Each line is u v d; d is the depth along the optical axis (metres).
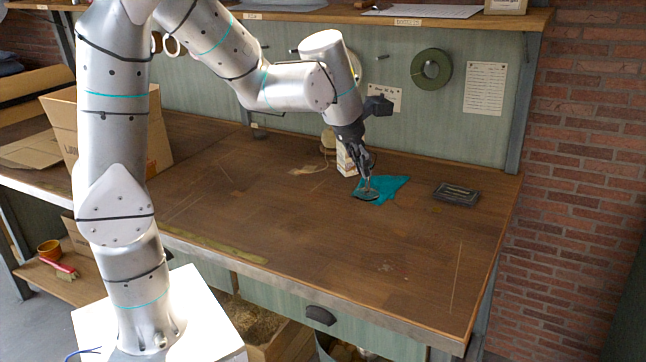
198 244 1.212
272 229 1.255
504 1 1.125
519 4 1.115
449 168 1.523
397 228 1.227
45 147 1.773
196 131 1.945
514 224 1.612
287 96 0.899
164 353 0.942
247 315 1.788
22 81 2.029
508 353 1.879
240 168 1.603
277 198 1.404
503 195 1.352
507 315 1.799
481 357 1.845
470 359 1.687
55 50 2.563
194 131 1.946
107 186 0.709
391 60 1.526
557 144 1.420
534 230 1.584
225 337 0.971
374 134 1.689
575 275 1.578
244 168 1.601
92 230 0.721
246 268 1.138
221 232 1.255
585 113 1.339
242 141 1.821
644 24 1.182
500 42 1.331
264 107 0.965
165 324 0.949
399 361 1.048
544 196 1.512
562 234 1.540
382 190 1.405
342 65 0.943
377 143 1.699
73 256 2.352
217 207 1.375
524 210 1.568
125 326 0.927
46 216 2.545
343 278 1.060
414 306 0.970
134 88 0.684
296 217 1.303
